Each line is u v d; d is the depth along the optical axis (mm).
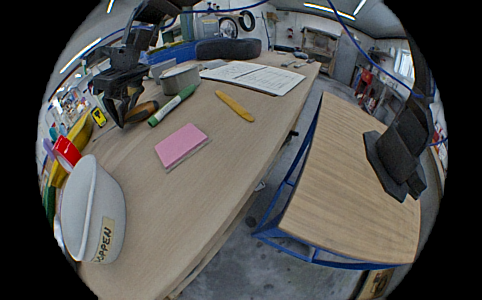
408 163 83
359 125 241
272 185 986
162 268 61
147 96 274
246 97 218
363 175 152
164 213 95
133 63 114
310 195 144
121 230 69
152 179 117
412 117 71
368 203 120
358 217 111
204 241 82
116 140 163
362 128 233
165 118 189
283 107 196
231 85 258
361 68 1859
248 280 532
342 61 2511
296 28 2794
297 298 381
